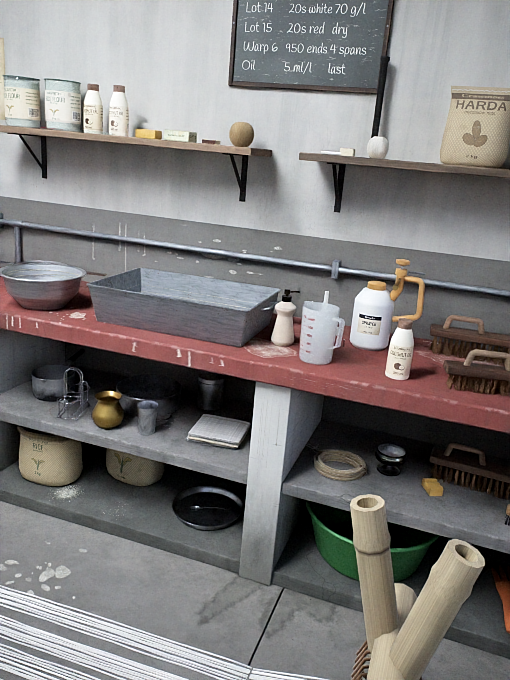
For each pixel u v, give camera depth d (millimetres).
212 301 2138
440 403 1557
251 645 1684
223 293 2123
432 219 1973
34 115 2203
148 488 2304
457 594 558
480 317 2001
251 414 2265
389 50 1890
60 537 2062
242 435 2024
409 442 2152
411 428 2176
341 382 1632
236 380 2362
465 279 1986
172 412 2223
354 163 1796
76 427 2048
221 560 1967
